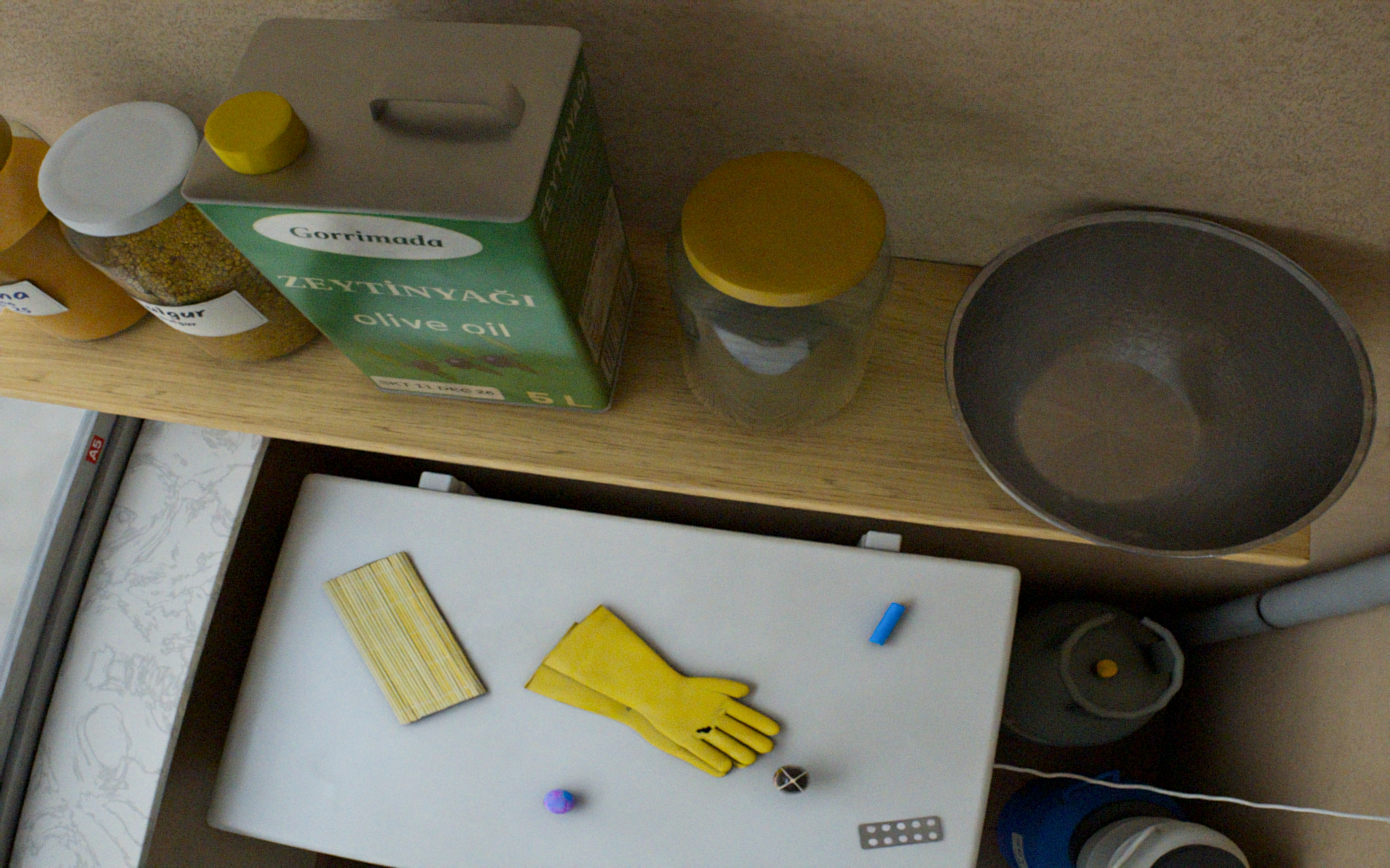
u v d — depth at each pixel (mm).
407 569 1413
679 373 718
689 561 1423
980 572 1410
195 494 1341
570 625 1394
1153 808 1665
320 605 1407
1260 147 546
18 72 635
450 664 1367
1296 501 588
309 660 1380
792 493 686
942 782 1311
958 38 503
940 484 687
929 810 1298
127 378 724
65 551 1276
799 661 1372
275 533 1648
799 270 506
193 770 1468
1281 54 468
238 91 466
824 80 555
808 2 493
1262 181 578
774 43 529
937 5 481
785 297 504
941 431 700
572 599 1407
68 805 1192
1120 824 1583
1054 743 1809
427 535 1441
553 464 696
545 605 1404
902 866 1273
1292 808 1325
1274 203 598
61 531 1262
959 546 1736
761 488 688
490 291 519
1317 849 1399
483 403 712
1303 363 633
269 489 1604
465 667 1364
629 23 528
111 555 1312
